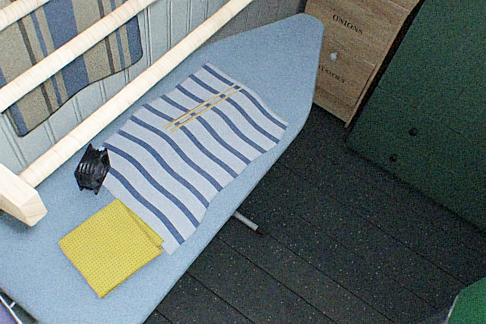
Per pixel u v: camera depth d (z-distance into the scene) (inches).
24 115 30.05
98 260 37.19
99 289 35.96
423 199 86.44
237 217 78.67
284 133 46.93
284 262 76.32
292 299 73.23
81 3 28.71
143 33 44.29
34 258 37.08
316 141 90.25
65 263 37.19
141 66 47.36
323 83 88.34
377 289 75.96
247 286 73.38
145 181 41.96
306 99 49.71
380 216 83.29
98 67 33.69
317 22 56.46
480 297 37.18
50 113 32.19
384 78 72.07
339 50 80.74
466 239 83.14
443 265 79.82
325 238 79.56
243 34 53.67
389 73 70.88
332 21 77.48
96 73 33.94
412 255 80.05
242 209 80.37
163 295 37.18
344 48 79.97
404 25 73.48
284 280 74.69
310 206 82.49
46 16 26.84
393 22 70.99
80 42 20.36
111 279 36.51
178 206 41.08
